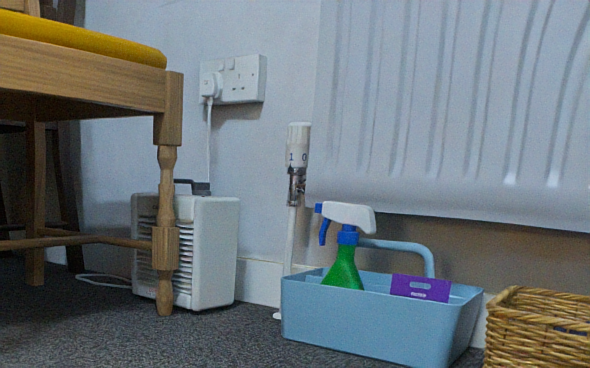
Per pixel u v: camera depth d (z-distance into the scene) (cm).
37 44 68.9
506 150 70.6
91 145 138.5
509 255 82.8
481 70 70.8
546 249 79.1
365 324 79.2
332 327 82.7
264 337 90.0
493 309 64.3
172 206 96.2
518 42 66.4
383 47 77.6
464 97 72.3
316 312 83.6
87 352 79.0
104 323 95.0
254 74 100.9
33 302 108.5
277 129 103.8
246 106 107.1
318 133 87.5
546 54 64.9
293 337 87.6
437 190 77.7
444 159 76.1
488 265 85.2
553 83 65.1
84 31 75.0
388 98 79.1
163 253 96.9
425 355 75.1
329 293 81.3
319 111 86.5
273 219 108.8
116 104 81.5
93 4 127.3
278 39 99.4
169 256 97.4
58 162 131.6
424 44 73.8
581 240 75.7
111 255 140.8
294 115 100.9
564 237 77.1
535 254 80.3
